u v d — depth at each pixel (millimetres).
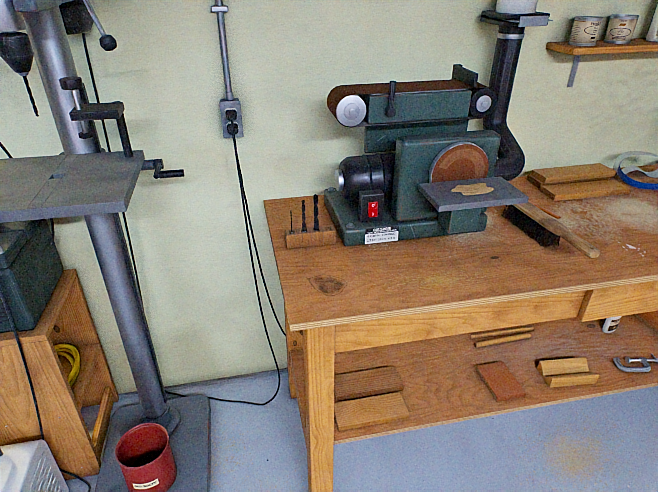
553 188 1477
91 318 1579
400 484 1495
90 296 1568
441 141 1122
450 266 1132
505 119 1409
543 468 1544
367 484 1495
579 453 1592
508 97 1370
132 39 1212
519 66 1466
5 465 1231
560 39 1449
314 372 1091
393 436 1646
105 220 1183
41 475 1290
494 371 1549
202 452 1538
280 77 1334
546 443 1624
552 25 1422
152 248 1525
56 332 1567
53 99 1019
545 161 1668
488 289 1052
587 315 1166
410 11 1317
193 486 1439
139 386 1484
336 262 1147
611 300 1156
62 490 1403
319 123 1427
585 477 1518
